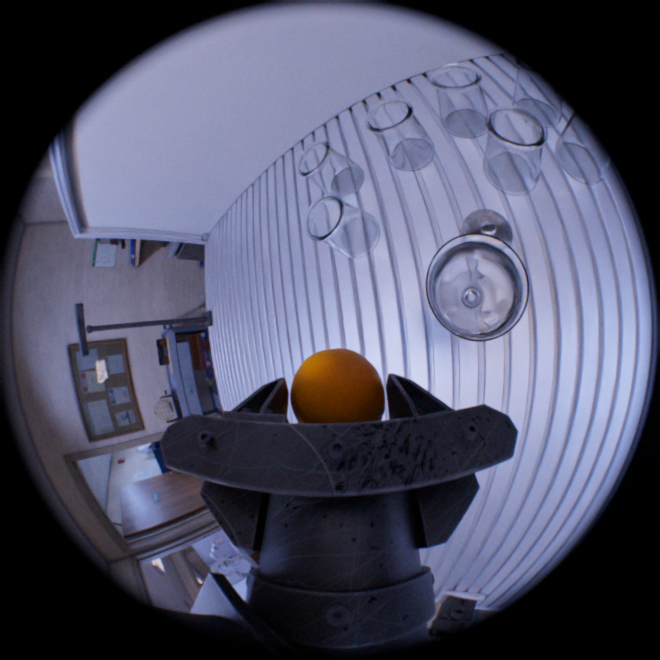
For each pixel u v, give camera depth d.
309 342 0.390
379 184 0.266
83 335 0.349
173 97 0.145
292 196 0.388
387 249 0.275
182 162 0.322
